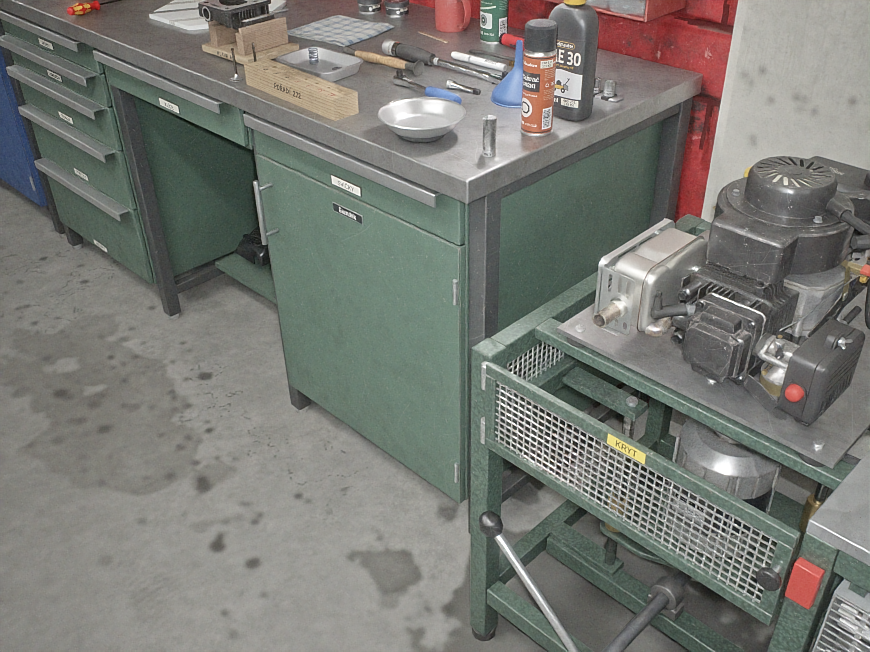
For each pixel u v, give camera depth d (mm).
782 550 1042
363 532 1962
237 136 1890
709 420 1206
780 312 1179
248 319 2685
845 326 1102
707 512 1435
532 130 1511
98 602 1816
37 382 2439
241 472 2129
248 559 1902
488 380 1320
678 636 1563
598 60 1854
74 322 2689
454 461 1806
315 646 1719
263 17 1872
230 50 1897
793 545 1027
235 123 1873
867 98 1580
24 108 2690
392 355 1806
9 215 3303
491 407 1343
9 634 1755
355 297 1815
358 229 1703
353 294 1816
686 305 1207
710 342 1130
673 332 1332
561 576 1849
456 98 1618
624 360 1275
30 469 2151
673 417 2251
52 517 2017
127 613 1792
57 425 2285
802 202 1163
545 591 1817
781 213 1179
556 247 1731
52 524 1999
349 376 1974
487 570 1600
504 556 1693
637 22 1855
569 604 1789
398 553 1908
